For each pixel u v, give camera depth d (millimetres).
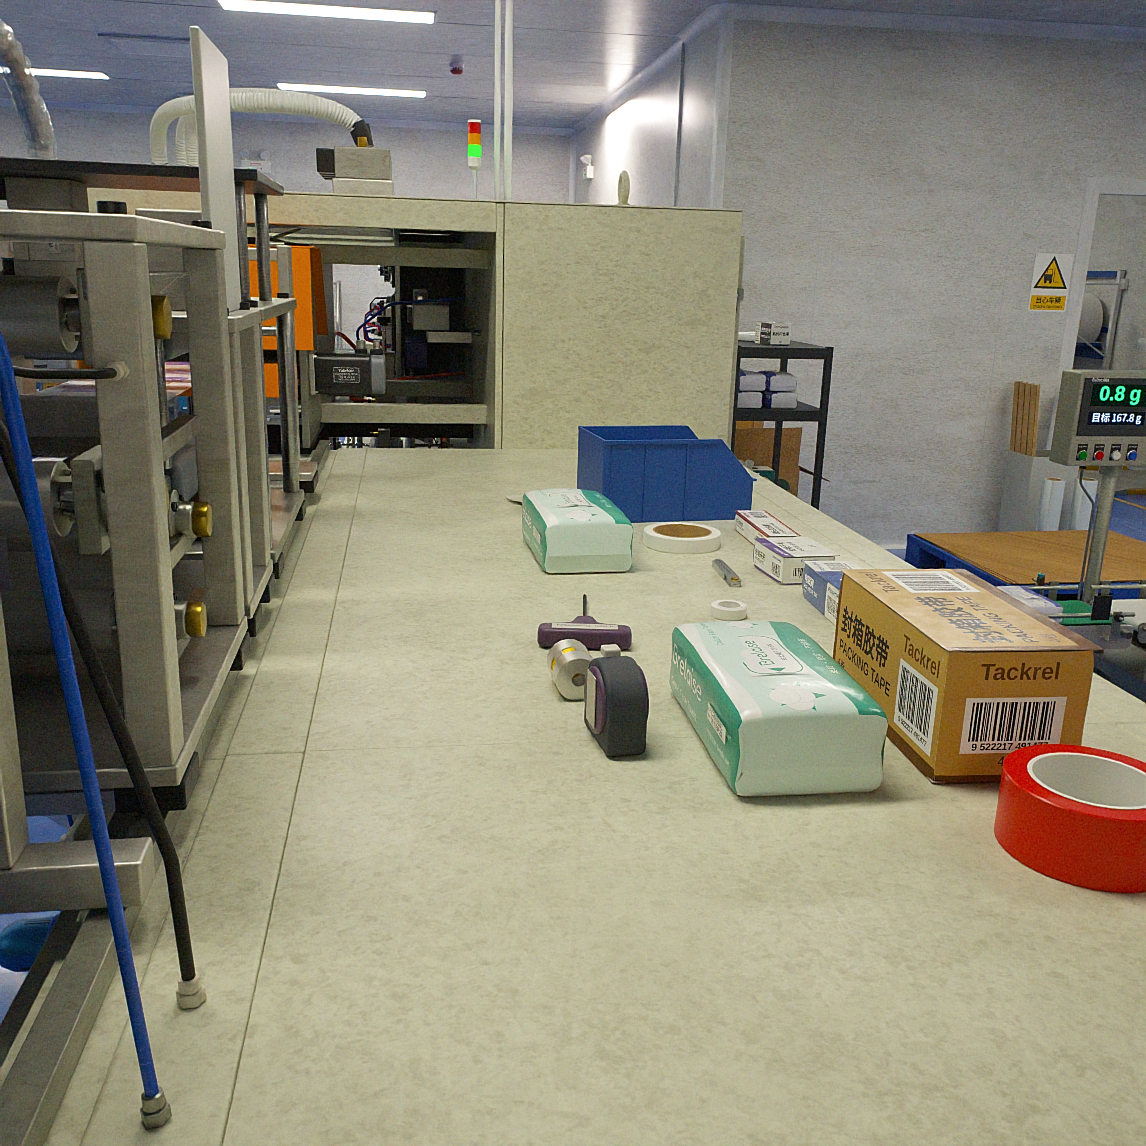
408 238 4458
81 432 886
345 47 7202
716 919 637
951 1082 515
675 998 567
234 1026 538
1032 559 5297
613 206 2172
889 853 716
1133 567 5201
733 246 2229
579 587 1295
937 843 731
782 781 780
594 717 854
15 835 591
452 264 2373
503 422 2257
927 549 5582
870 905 656
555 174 11099
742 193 6045
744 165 6006
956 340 6454
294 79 8533
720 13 5815
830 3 5681
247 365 1095
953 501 6731
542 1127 480
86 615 793
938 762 810
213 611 956
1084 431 3028
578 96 8925
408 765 821
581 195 10761
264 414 1181
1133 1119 496
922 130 6097
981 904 661
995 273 6379
